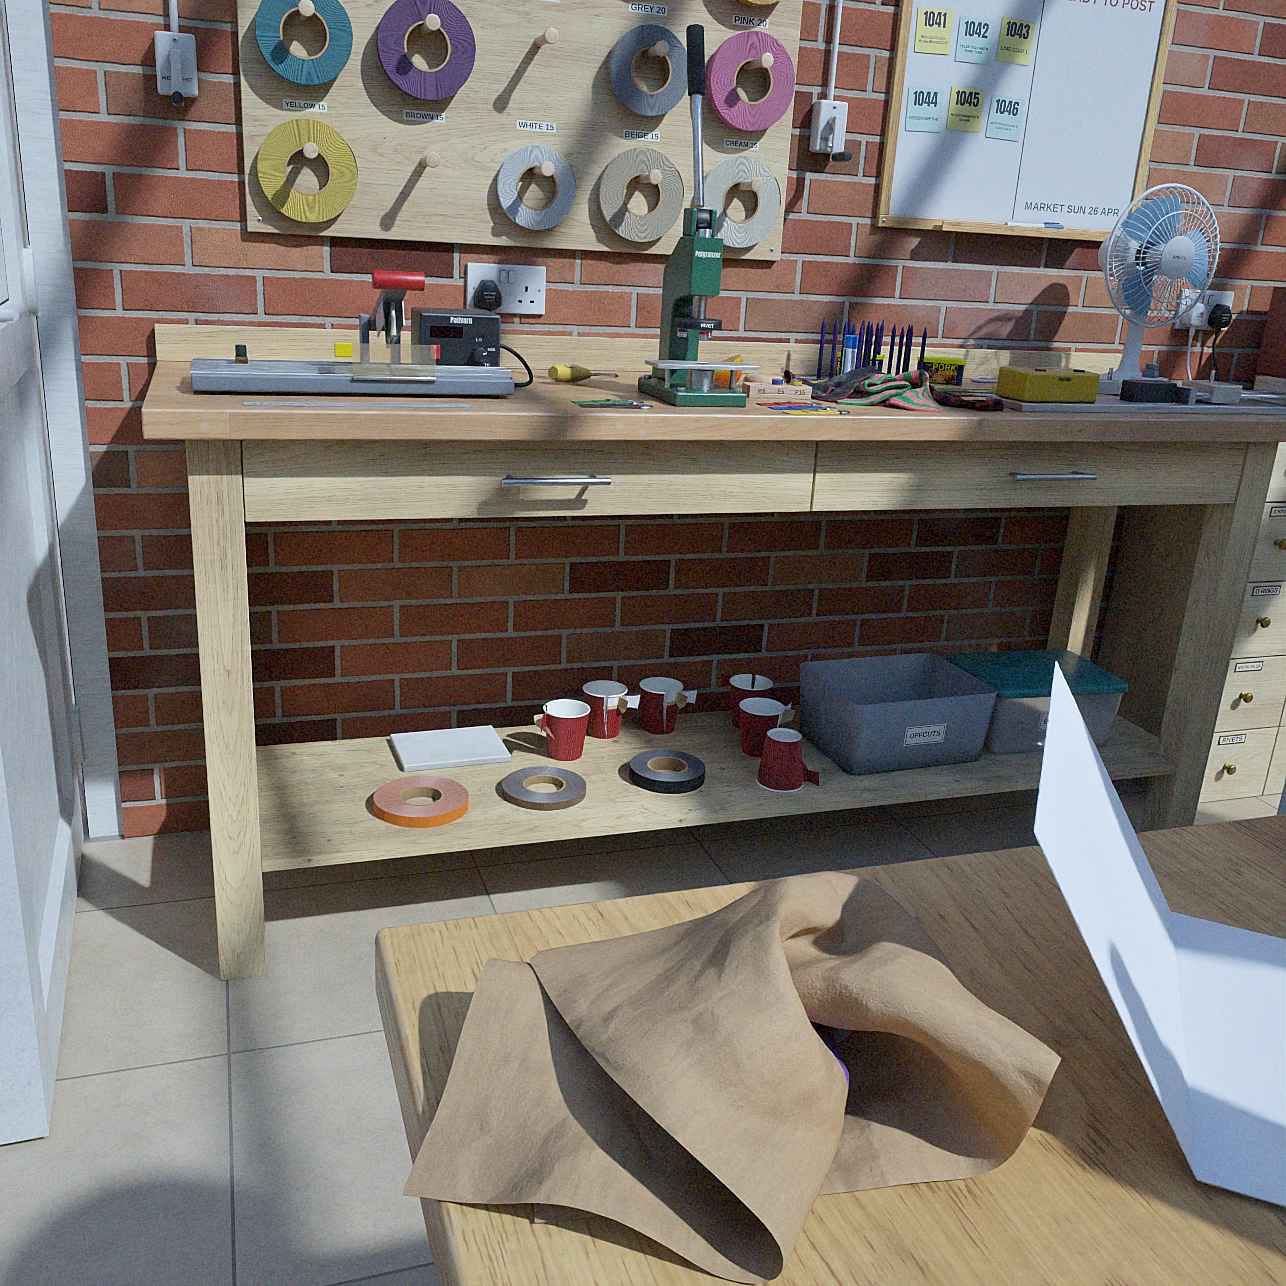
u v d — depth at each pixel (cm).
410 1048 38.7
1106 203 254.2
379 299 176.4
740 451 190.5
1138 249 249.4
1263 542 255.7
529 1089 34.9
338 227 206.9
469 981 42.2
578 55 210.5
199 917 207.3
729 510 193.2
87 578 215.0
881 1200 33.6
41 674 195.5
